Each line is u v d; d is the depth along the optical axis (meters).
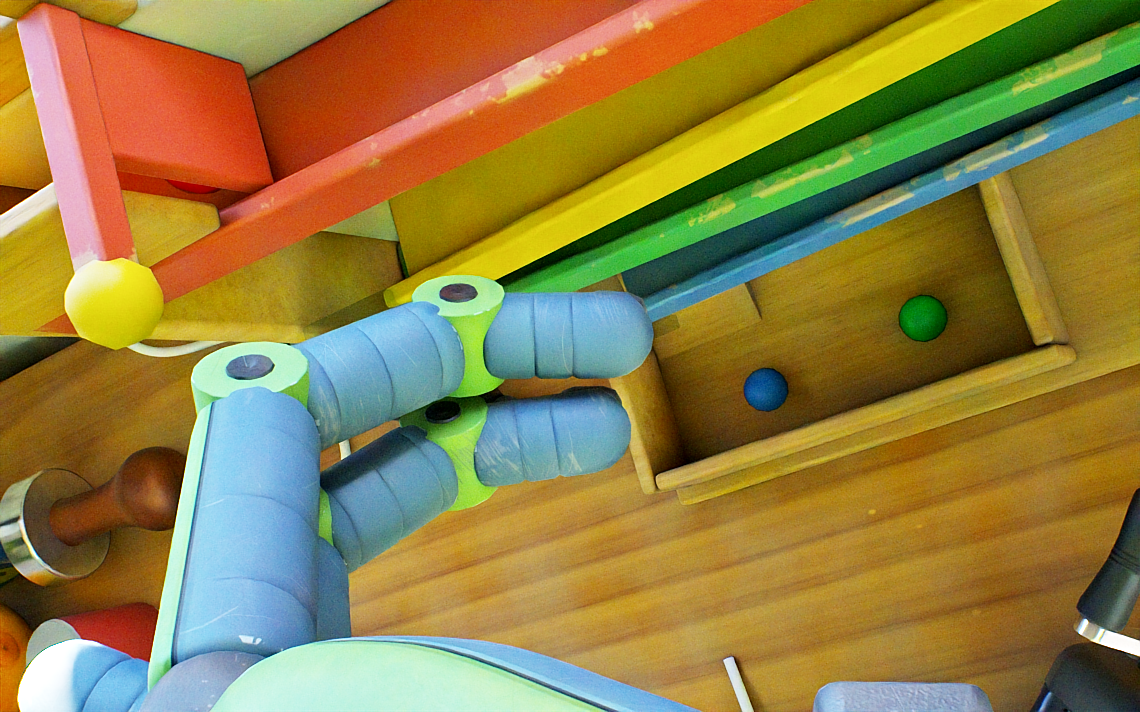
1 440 0.693
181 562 0.140
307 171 0.211
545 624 0.514
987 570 0.424
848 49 0.229
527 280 0.322
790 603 0.460
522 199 0.287
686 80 0.261
